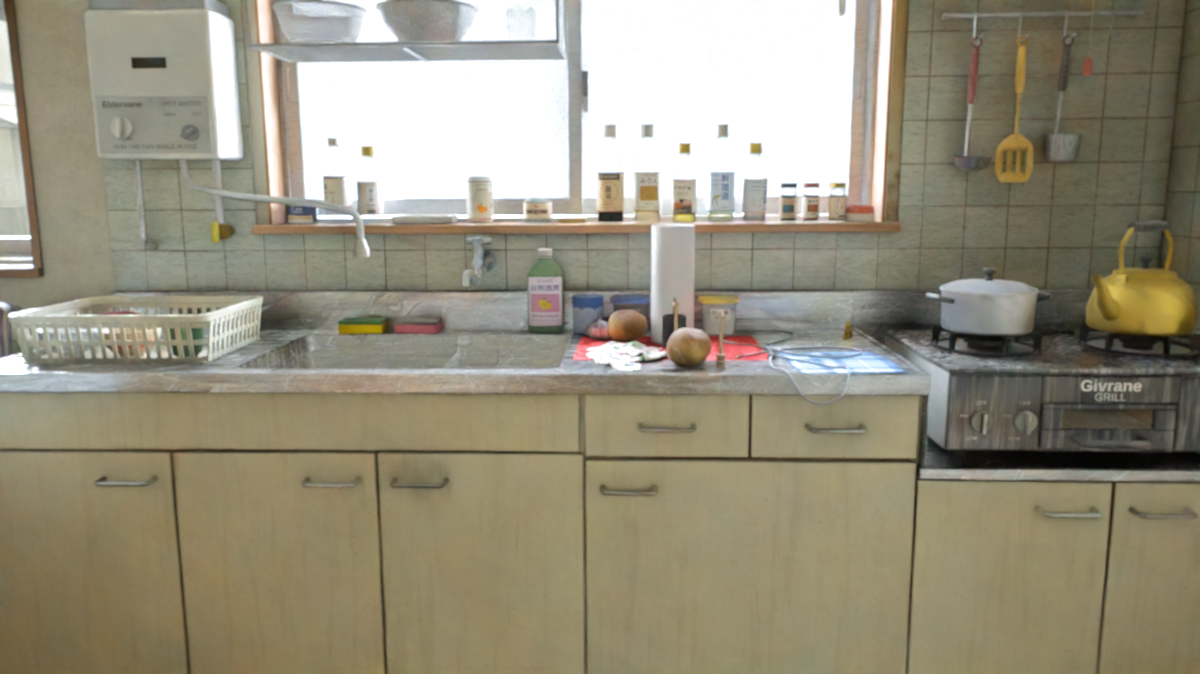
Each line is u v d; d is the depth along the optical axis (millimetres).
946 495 1647
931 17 2018
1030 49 2021
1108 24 2006
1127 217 2072
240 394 1672
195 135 1984
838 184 2082
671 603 1703
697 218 2210
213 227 2074
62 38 2110
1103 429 1655
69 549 1735
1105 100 2032
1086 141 2048
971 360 1714
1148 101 2029
